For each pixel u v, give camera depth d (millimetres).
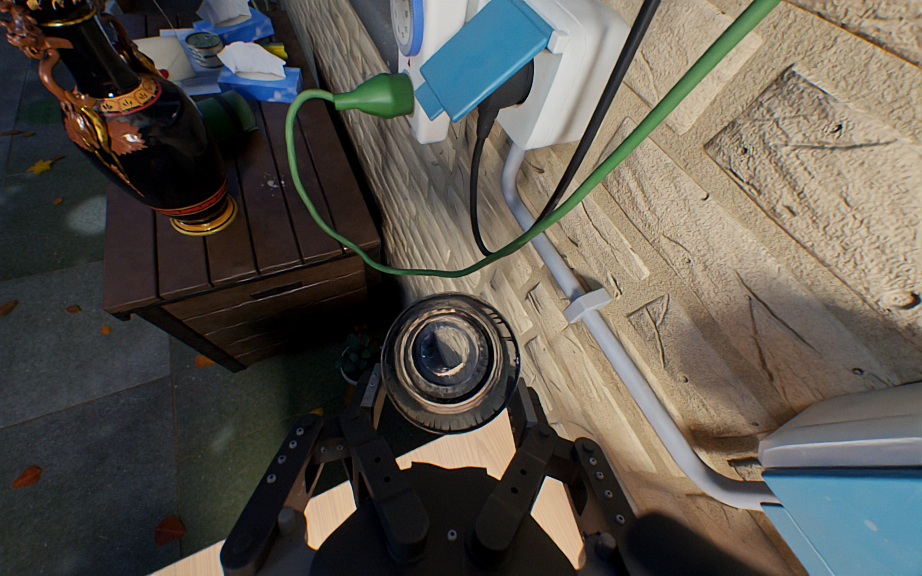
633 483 325
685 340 228
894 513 112
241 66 1017
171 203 664
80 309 1234
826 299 157
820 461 133
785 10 143
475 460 393
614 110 229
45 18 433
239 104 908
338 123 1425
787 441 143
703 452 242
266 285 848
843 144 137
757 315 183
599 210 265
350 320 1225
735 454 221
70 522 941
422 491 120
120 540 937
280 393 1186
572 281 287
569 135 246
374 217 1262
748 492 191
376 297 1143
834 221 146
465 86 205
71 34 458
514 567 100
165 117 566
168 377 1161
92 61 492
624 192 238
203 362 1198
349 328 1278
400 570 97
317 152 984
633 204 234
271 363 1233
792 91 146
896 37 118
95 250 1357
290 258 793
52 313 1214
